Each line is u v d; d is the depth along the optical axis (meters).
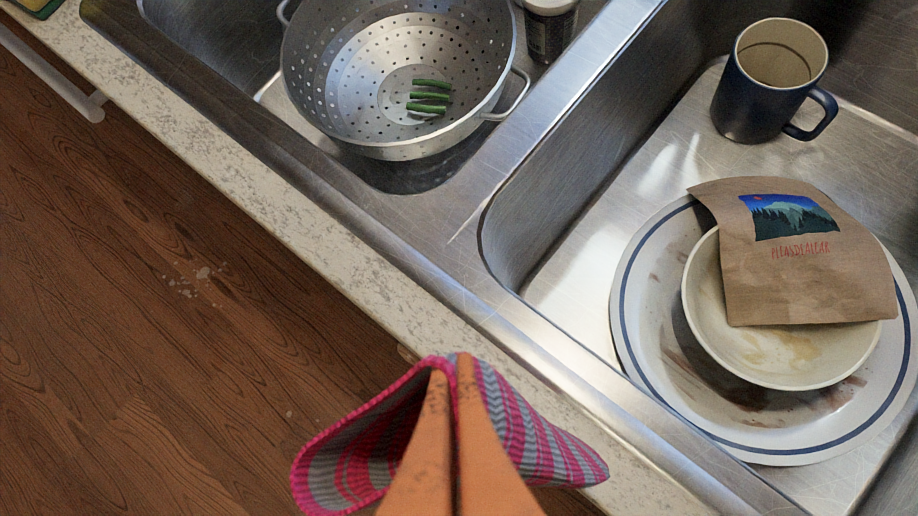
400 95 0.705
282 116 0.737
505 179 0.453
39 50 1.830
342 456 0.190
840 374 0.490
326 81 0.697
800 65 0.604
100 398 1.425
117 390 1.426
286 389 1.373
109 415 1.407
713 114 0.648
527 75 0.590
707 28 0.620
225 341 1.432
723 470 0.368
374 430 0.193
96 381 1.441
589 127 0.519
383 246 0.446
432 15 0.711
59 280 1.548
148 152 1.648
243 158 0.493
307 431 1.334
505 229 0.502
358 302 0.439
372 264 0.447
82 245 1.575
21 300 1.543
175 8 0.614
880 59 0.585
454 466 0.130
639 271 0.594
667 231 0.604
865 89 0.619
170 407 1.394
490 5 0.659
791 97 0.563
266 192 0.480
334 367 1.375
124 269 1.534
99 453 1.380
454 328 0.422
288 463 1.316
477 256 0.436
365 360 1.371
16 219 1.630
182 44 0.625
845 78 0.625
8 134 1.734
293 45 0.652
